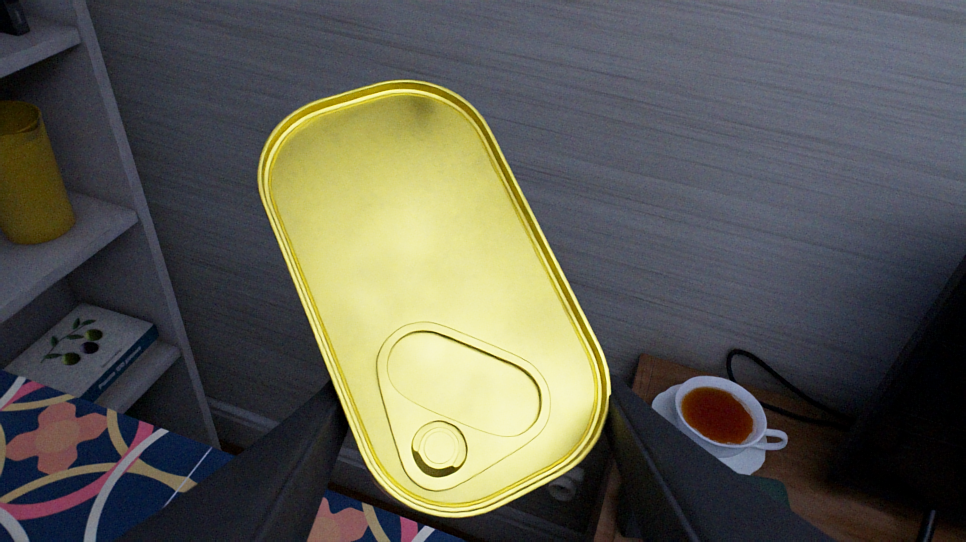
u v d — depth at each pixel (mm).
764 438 837
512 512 1335
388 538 456
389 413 143
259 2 856
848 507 793
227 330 1314
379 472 140
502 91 814
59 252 941
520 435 146
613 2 710
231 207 1101
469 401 149
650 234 861
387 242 158
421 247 159
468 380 150
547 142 834
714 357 943
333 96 166
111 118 931
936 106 664
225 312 1281
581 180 849
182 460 490
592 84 770
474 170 169
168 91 998
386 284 155
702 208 815
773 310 865
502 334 155
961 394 634
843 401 912
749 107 726
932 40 632
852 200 747
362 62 856
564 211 885
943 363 621
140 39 958
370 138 167
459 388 149
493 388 151
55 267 918
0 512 451
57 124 971
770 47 684
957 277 579
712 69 715
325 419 136
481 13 765
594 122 797
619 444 139
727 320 898
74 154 997
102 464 483
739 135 747
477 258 161
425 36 806
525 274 161
